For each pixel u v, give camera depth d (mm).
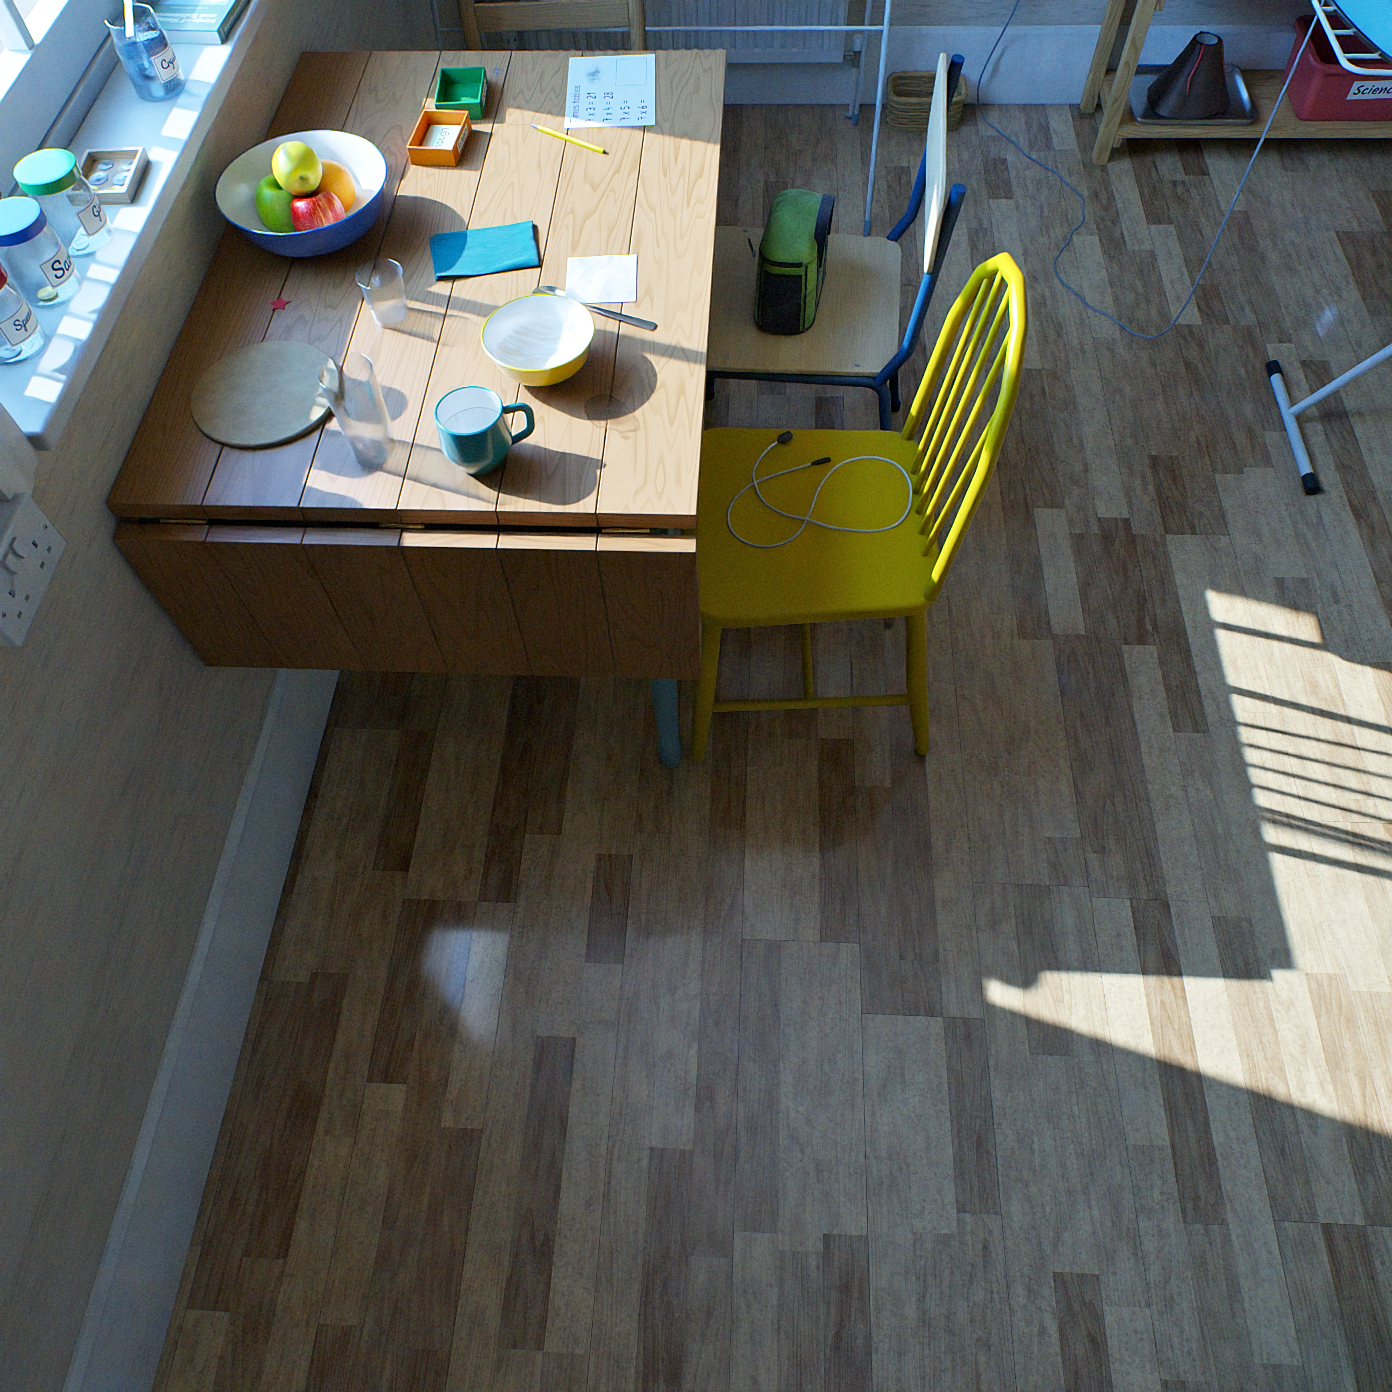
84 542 1353
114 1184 1458
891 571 1677
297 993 1814
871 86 3068
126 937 1470
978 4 2892
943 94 1722
